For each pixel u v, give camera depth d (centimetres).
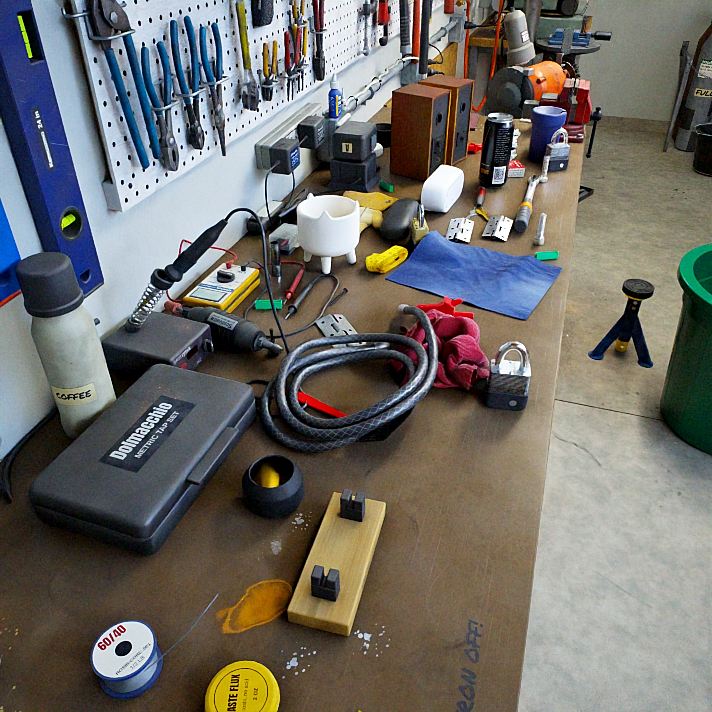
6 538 67.7
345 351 92.5
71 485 66.8
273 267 112.6
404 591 62.7
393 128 149.1
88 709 53.5
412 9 208.7
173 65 91.7
